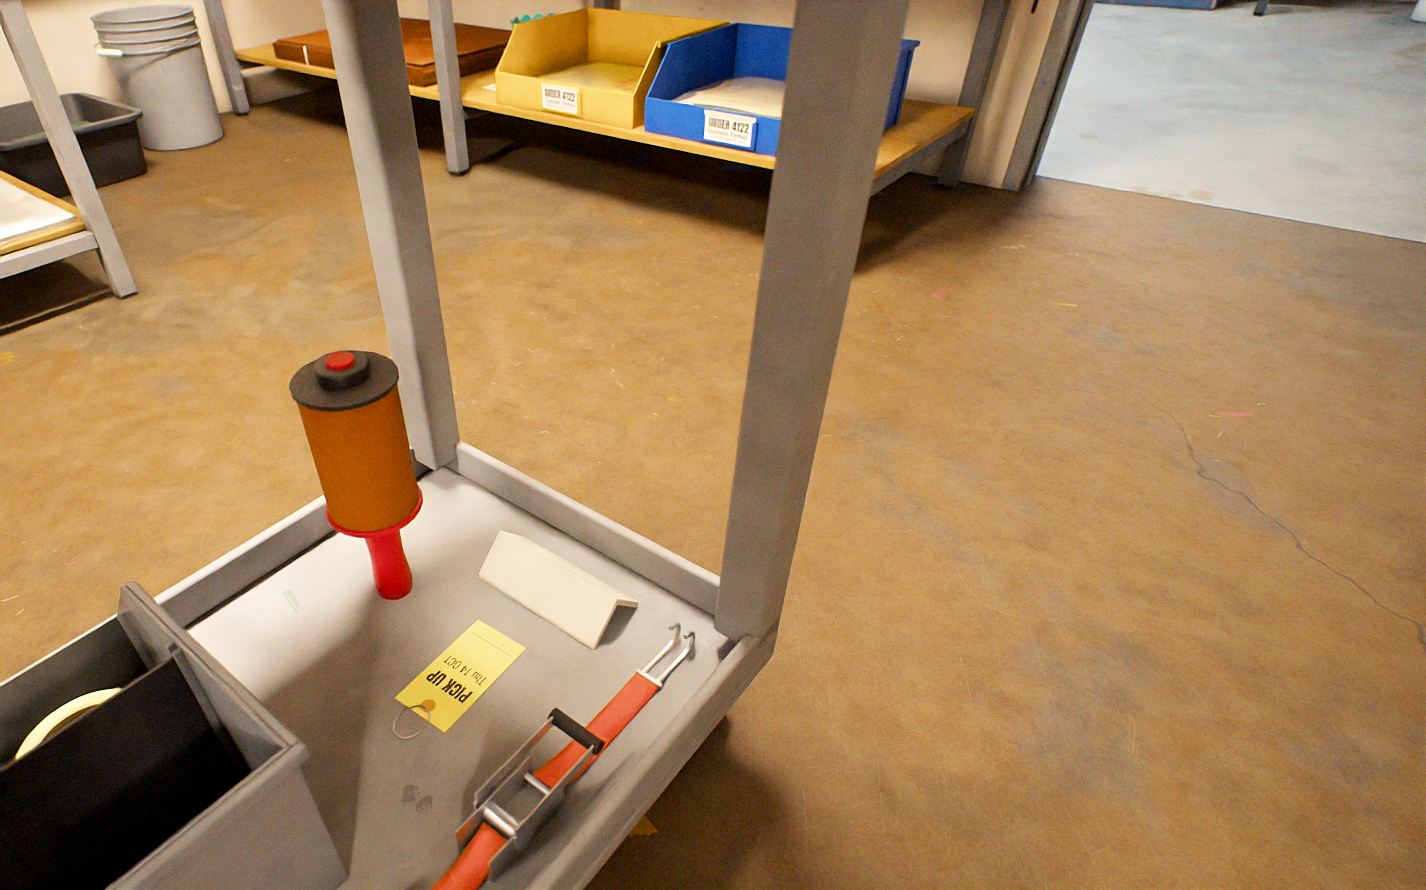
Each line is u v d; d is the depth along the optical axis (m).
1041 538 1.045
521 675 0.709
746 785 0.787
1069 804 0.761
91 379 1.447
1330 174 2.042
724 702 0.673
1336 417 1.231
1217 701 0.844
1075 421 1.246
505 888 0.564
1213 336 1.434
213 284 1.752
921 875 0.714
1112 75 2.902
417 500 0.721
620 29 2.193
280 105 2.977
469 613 0.768
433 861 0.581
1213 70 2.907
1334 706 0.834
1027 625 0.933
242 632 0.758
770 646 0.718
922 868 0.718
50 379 1.452
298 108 2.933
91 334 1.585
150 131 2.524
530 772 0.622
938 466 1.170
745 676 0.692
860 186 0.452
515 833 0.556
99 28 2.356
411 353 0.811
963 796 0.770
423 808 0.613
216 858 0.455
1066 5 1.785
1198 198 1.946
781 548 0.620
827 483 1.148
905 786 0.781
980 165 2.055
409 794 0.623
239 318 1.619
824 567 1.017
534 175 2.256
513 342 1.504
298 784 0.485
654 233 1.897
